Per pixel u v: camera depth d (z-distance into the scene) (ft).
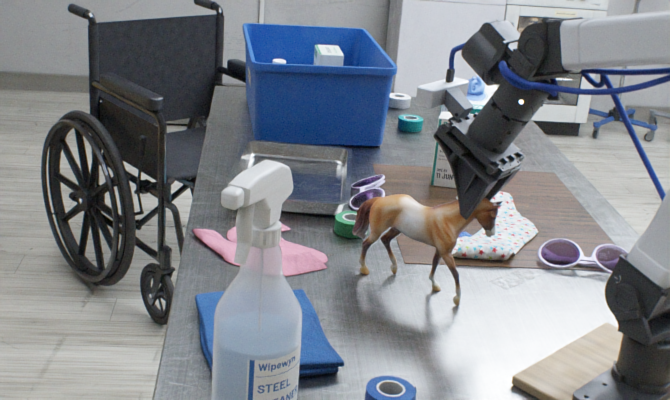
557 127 17.011
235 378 2.856
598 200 5.485
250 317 2.789
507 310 4.084
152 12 17.039
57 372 8.580
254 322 2.787
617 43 3.240
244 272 2.815
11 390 8.260
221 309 2.850
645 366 3.365
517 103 3.644
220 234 4.630
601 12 15.971
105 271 9.652
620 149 16.507
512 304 4.141
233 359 2.836
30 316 9.505
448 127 3.810
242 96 7.080
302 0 17.128
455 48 3.906
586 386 3.404
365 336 3.779
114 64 9.800
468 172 3.882
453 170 3.894
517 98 3.634
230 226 4.733
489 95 6.804
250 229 2.683
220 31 10.475
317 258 4.410
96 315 9.622
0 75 17.281
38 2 16.846
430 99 3.826
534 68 3.480
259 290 2.800
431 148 6.199
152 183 9.116
